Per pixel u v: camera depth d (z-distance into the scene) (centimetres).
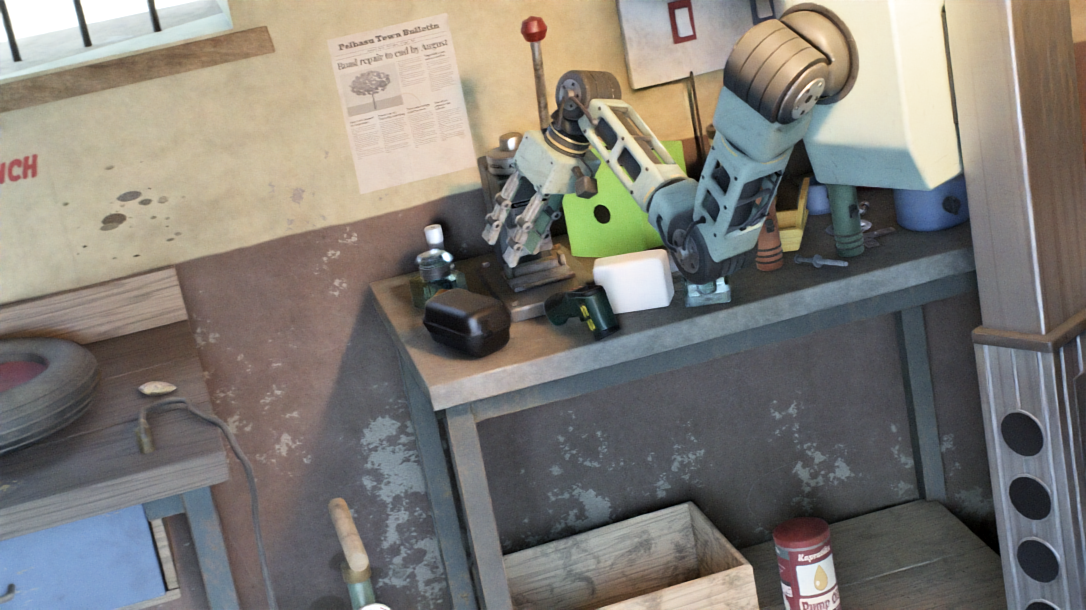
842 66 254.0
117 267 345.4
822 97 260.7
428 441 360.5
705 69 357.2
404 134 350.6
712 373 376.5
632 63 353.8
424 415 359.0
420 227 355.9
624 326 314.1
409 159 352.0
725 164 263.3
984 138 256.7
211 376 354.3
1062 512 267.5
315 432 361.5
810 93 251.1
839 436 386.1
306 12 341.3
